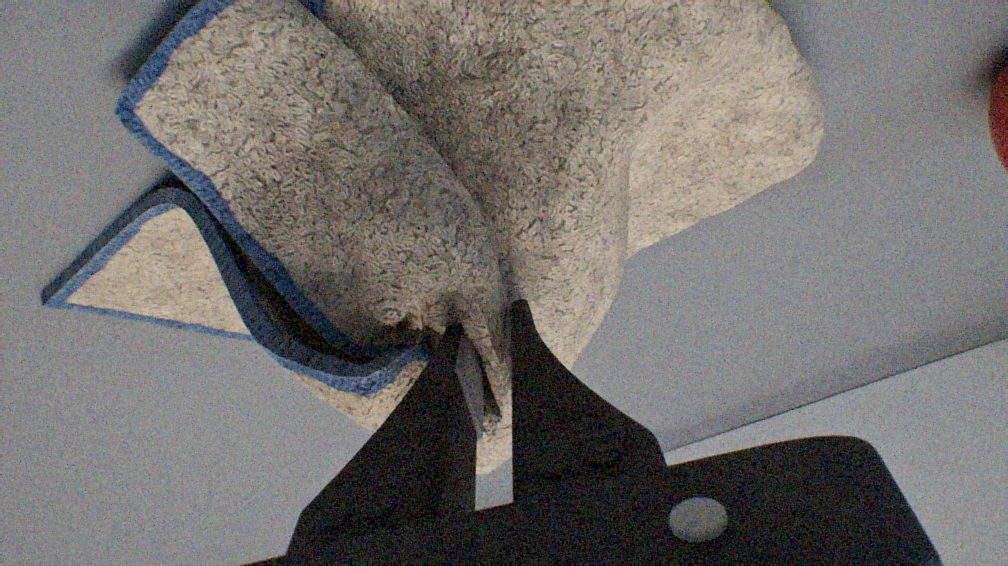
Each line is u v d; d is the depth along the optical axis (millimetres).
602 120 174
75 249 219
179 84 165
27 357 261
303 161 166
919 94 278
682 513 82
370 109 163
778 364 552
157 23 163
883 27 237
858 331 536
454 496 125
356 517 110
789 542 76
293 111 164
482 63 172
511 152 175
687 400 568
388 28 169
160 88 165
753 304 425
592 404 122
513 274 181
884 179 333
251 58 160
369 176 163
